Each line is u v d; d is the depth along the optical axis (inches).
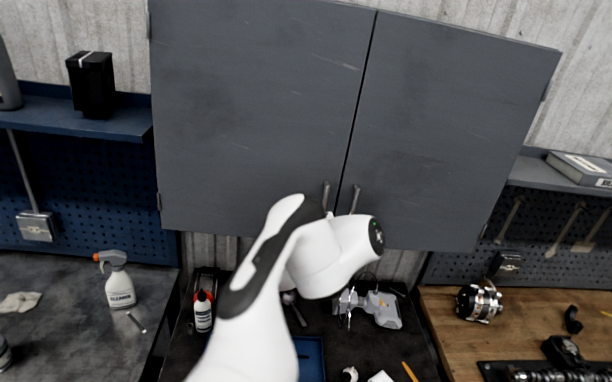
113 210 44.78
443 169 32.70
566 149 47.07
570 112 43.90
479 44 26.87
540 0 36.74
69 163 40.82
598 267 57.96
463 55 27.27
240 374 12.35
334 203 33.80
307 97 28.33
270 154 30.70
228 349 13.32
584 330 52.25
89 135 30.85
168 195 32.09
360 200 33.83
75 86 30.31
